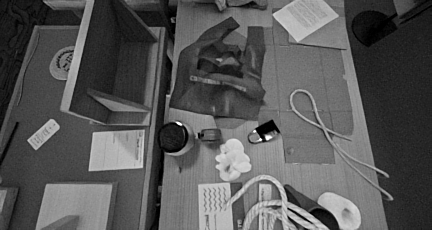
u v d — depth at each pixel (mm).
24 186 360
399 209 1015
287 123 433
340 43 487
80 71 206
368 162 413
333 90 455
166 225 378
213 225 374
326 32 495
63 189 341
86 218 328
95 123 375
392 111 1063
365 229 377
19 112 400
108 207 333
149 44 433
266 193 387
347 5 1574
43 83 418
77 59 200
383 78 1123
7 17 1252
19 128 391
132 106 327
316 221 279
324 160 411
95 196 338
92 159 374
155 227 472
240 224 375
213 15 517
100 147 380
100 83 295
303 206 313
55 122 393
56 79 421
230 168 377
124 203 353
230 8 524
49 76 423
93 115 277
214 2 527
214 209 382
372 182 394
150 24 619
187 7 524
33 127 391
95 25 238
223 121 433
